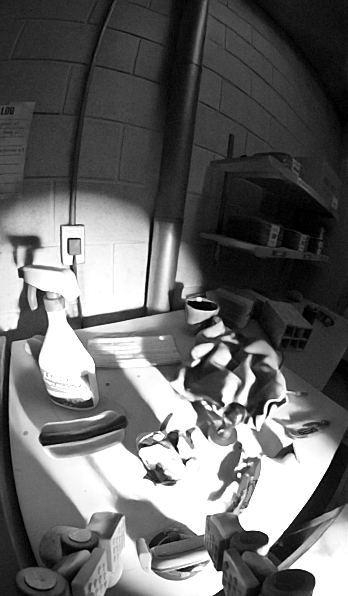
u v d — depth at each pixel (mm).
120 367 473
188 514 198
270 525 169
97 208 587
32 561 100
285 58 580
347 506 165
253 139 774
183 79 416
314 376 602
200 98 558
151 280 739
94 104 417
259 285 1260
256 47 486
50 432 247
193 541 118
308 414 368
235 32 404
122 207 630
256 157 537
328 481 823
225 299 832
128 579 102
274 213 1090
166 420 240
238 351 521
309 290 1404
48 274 244
